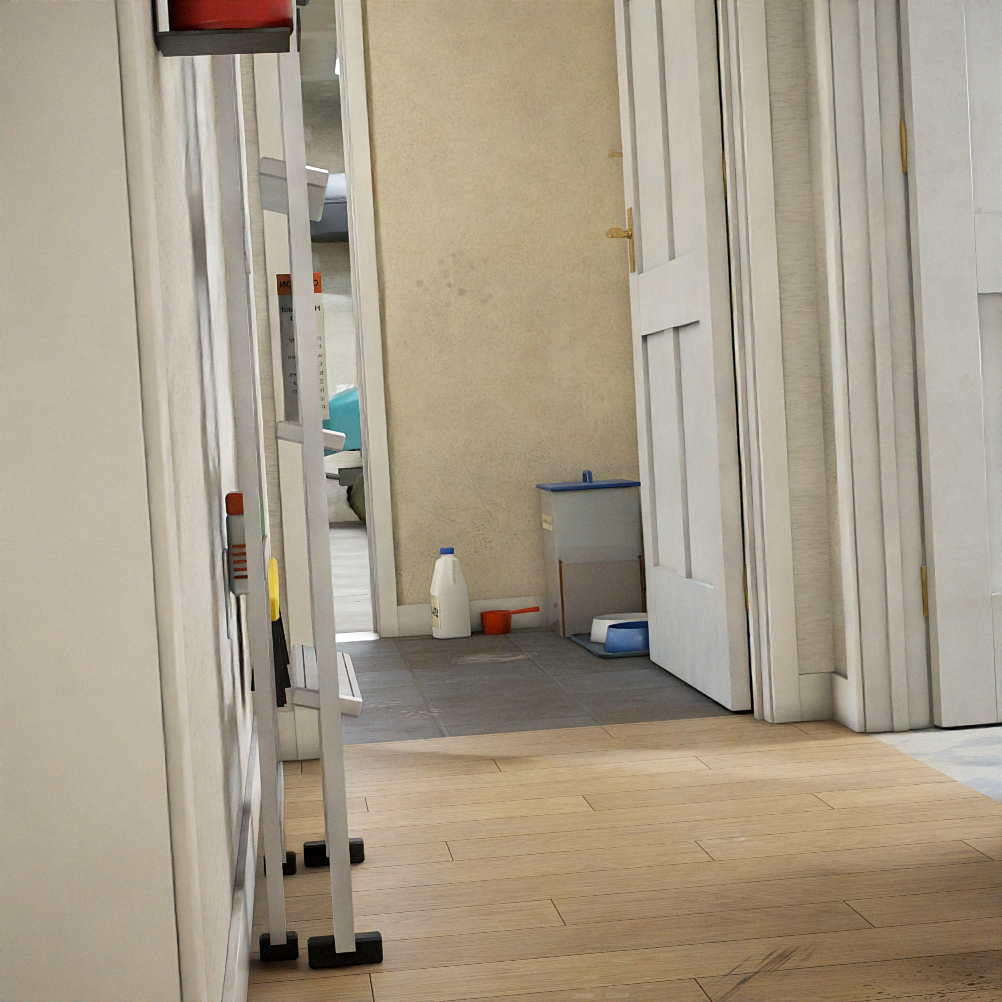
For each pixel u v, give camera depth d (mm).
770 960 2054
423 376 5374
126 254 1192
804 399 3558
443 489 5393
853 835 2618
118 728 1202
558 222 5401
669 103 3977
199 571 1820
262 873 2595
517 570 5426
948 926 2145
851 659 3425
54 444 1191
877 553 3398
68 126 1185
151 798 1206
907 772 3033
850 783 2973
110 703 1201
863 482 3390
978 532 3375
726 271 3657
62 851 1201
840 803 2830
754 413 3548
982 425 3369
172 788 1214
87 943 1205
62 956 1204
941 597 3369
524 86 5376
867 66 3350
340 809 2106
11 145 1181
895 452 3383
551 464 5425
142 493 1198
